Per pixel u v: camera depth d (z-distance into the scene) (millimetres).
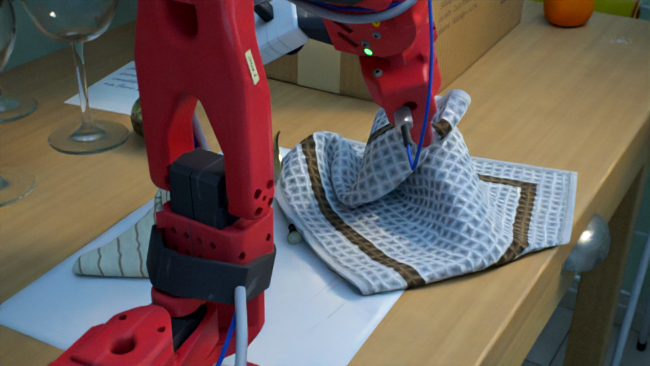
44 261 601
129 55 952
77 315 549
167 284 411
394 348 524
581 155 753
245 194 396
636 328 1943
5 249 614
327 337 532
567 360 1274
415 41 549
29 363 509
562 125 806
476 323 547
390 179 634
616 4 1430
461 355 519
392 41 520
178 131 417
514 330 571
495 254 589
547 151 759
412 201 663
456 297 570
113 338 391
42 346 522
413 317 551
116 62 933
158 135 410
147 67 392
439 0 798
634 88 886
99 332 394
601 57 963
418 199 655
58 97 850
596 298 1205
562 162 741
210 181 405
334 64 848
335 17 486
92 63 930
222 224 413
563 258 652
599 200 720
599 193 711
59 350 519
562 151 759
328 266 600
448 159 634
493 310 558
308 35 552
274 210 665
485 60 951
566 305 2014
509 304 564
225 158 392
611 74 919
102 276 586
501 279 589
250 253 421
